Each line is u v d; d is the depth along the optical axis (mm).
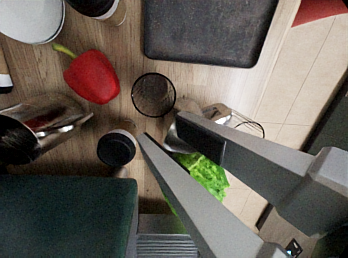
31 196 242
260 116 1328
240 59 270
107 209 231
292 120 1359
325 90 1248
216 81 289
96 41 252
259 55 259
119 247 188
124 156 233
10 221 204
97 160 360
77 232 198
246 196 1789
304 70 1170
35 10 223
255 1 235
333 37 1079
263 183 53
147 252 346
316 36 1072
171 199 52
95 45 254
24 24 227
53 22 222
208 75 284
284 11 245
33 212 218
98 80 217
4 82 245
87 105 300
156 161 54
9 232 191
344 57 1141
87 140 335
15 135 248
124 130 248
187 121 73
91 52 217
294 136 1436
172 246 339
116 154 230
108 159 234
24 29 228
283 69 1159
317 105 1304
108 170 375
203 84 291
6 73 247
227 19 243
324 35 1071
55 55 259
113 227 207
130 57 264
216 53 264
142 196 422
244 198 1803
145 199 428
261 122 1355
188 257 358
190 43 255
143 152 67
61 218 213
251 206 1874
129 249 228
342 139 1154
